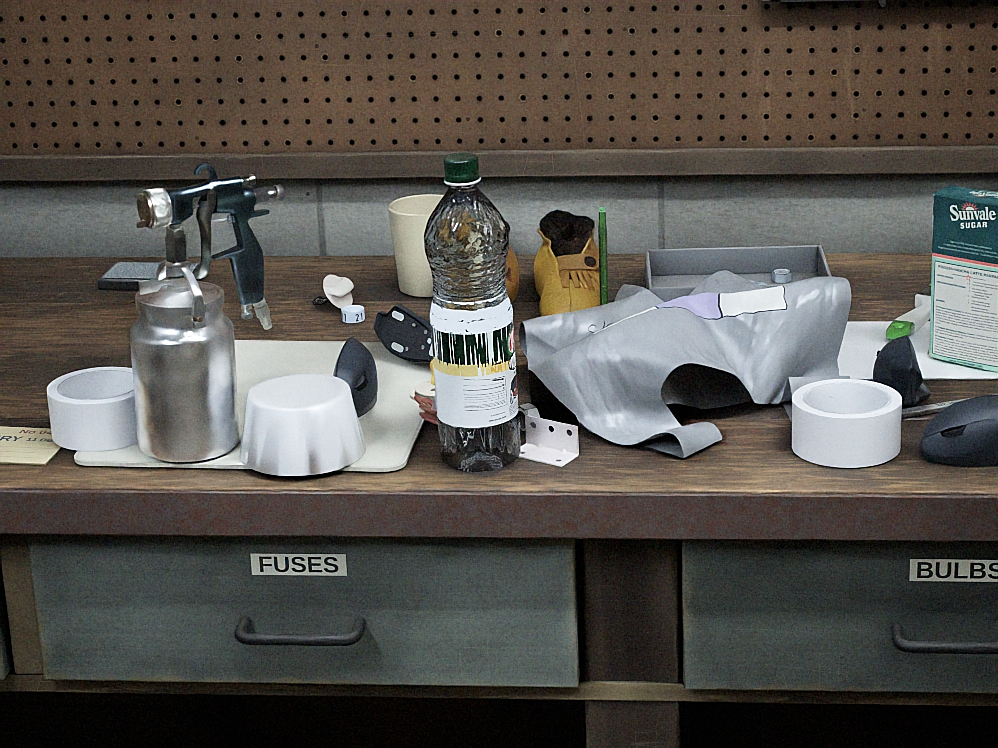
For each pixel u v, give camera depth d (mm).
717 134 2632
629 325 2177
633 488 2055
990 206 2227
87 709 2960
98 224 2762
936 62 2578
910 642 2057
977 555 2061
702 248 2596
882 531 2036
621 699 2169
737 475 2074
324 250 2746
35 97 2696
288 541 2123
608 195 2687
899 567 2073
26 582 2184
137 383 2123
